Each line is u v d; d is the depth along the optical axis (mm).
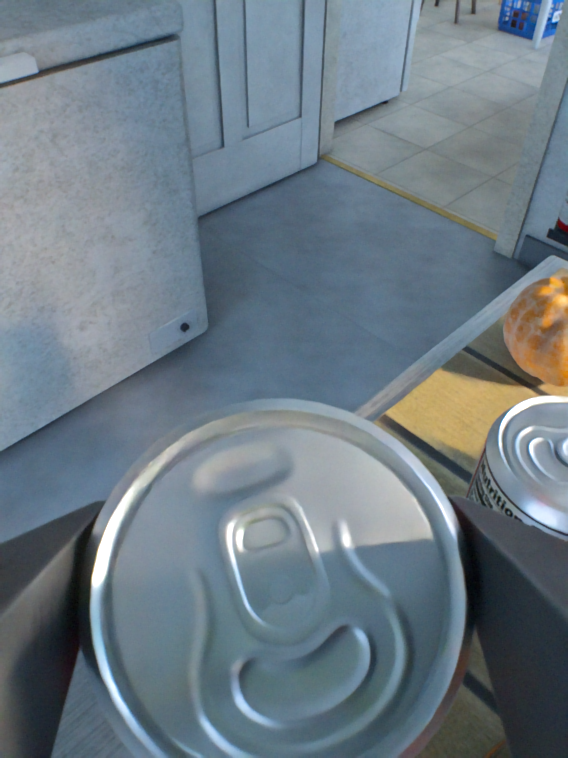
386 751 96
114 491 109
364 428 111
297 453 109
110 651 99
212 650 98
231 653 98
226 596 101
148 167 1319
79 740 250
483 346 417
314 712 96
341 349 1761
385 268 2039
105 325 1461
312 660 98
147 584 101
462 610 102
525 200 1951
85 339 1440
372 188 2406
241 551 102
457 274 2026
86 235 1296
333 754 95
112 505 106
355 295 1936
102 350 1495
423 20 3926
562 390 390
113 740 250
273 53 2078
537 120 1799
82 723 254
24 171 1131
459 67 3354
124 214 1338
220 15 1855
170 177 1375
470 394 386
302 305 1895
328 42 2286
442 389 389
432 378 395
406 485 110
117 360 1549
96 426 1544
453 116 2900
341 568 103
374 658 99
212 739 95
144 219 1383
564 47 1650
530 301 370
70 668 101
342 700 97
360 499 107
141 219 1377
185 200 1440
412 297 1935
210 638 98
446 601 103
